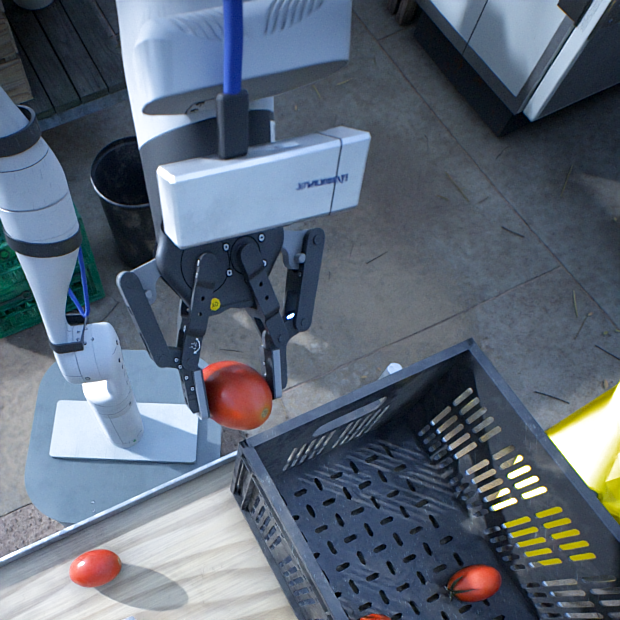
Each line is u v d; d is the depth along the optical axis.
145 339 0.259
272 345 0.289
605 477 0.805
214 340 1.381
